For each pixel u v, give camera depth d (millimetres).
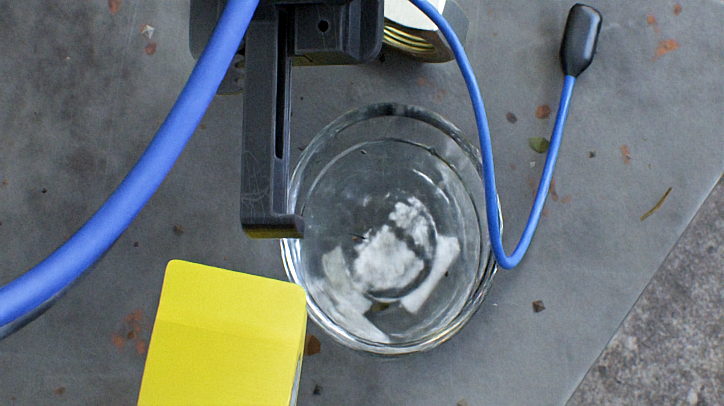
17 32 807
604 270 798
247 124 625
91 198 798
